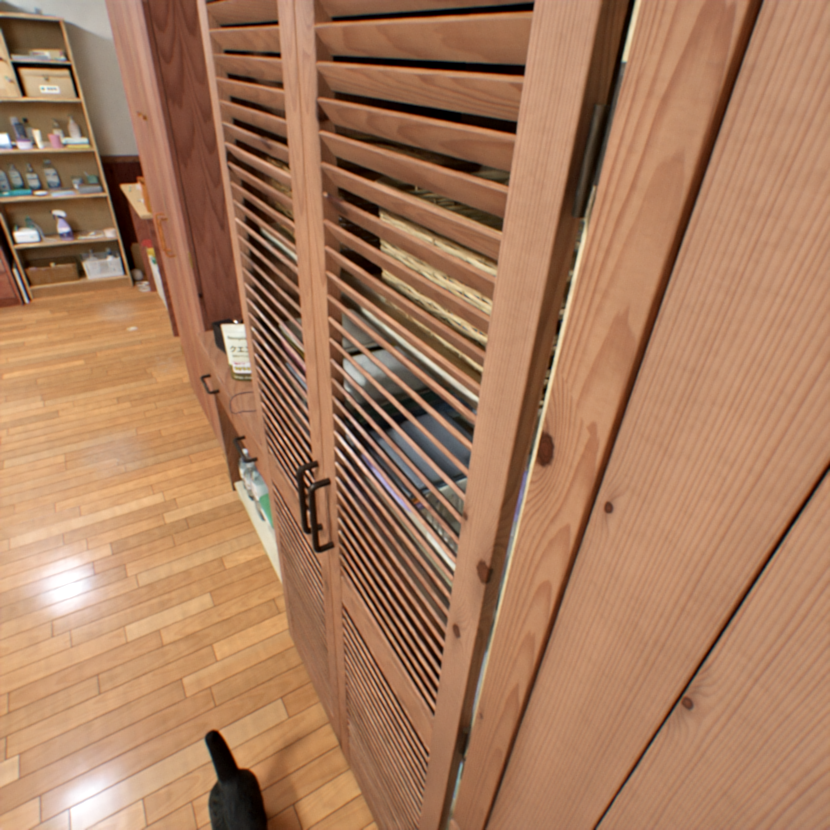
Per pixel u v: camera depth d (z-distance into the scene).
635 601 0.360
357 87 0.505
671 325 0.283
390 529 0.742
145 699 1.665
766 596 0.277
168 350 3.603
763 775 0.308
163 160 1.920
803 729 0.279
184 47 1.647
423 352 0.525
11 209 4.069
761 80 0.219
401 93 0.446
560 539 0.401
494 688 0.563
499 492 0.456
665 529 0.322
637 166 0.269
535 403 0.409
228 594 2.005
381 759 1.123
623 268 0.291
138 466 2.590
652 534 0.332
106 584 2.013
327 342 0.725
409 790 0.995
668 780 0.378
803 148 0.213
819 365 0.228
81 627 1.859
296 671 1.767
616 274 0.296
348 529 0.896
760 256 0.237
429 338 0.647
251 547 2.202
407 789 0.996
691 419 0.287
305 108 0.590
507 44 0.332
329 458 0.860
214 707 1.657
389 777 1.096
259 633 1.876
